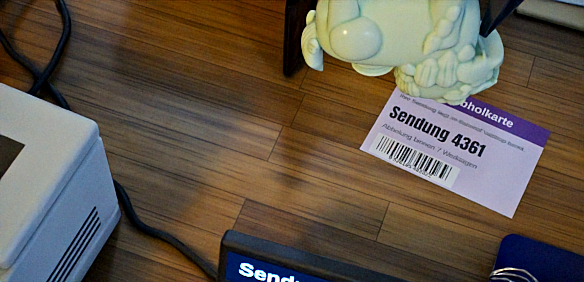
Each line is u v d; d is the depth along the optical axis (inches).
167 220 30.92
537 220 31.43
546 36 35.96
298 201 31.51
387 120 33.45
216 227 30.85
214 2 36.29
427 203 31.65
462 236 30.99
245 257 25.75
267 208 31.32
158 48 34.93
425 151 32.77
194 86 34.01
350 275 25.26
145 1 36.19
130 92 33.76
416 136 33.11
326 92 34.08
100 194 28.09
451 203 31.68
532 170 32.50
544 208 31.70
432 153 32.74
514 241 30.76
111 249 30.26
